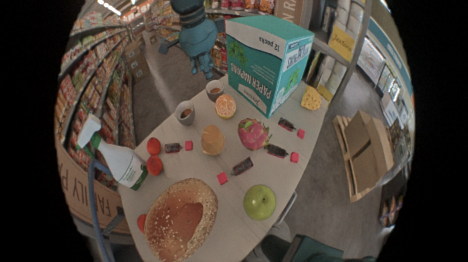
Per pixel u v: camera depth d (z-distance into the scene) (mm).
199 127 401
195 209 189
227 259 190
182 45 220
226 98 375
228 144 365
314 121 407
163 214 160
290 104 455
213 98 423
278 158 336
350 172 970
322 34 772
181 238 149
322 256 154
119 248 207
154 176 300
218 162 335
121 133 974
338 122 1307
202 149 333
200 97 481
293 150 347
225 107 364
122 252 215
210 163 333
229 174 316
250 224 242
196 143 368
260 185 243
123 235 244
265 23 301
